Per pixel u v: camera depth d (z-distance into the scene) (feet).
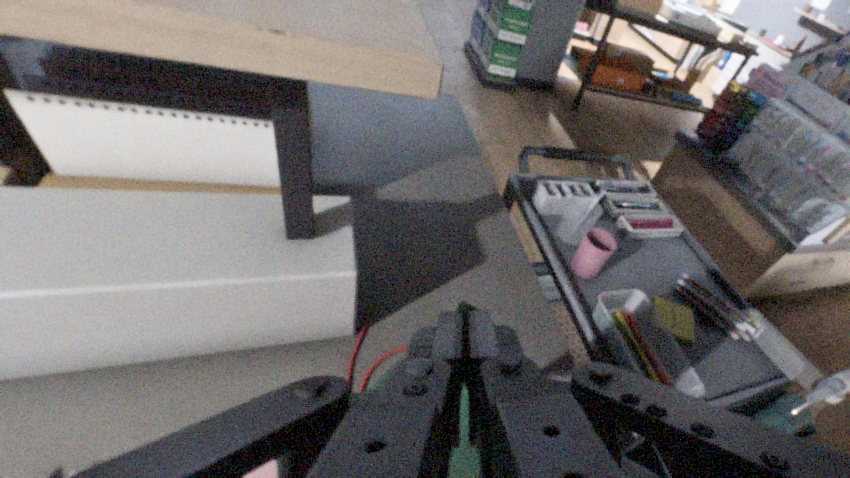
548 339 1.806
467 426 0.429
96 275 0.997
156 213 1.173
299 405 0.213
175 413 1.156
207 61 0.561
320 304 1.305
